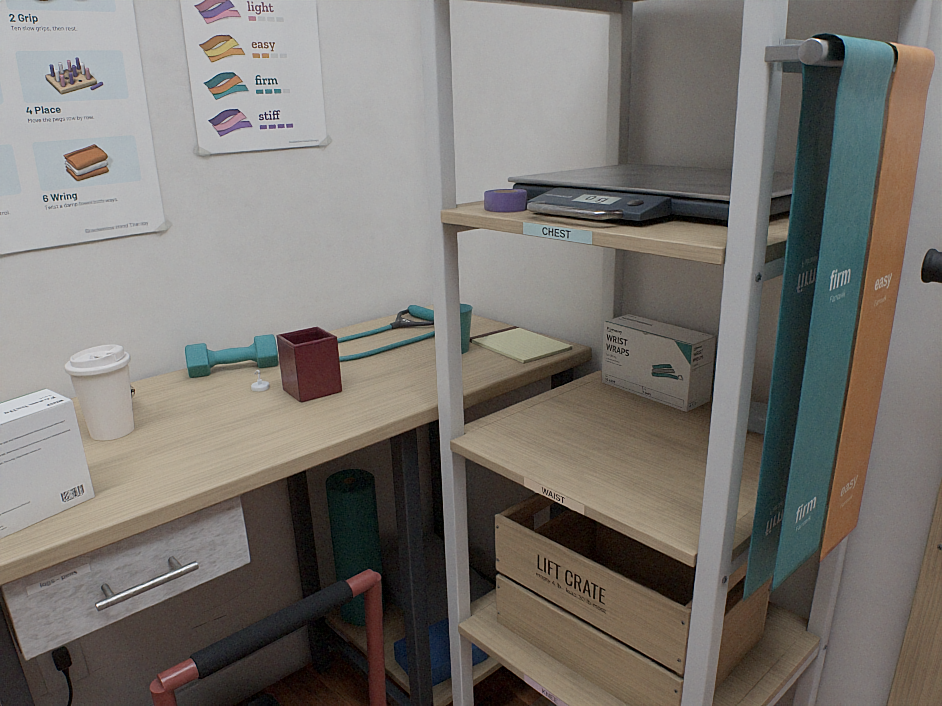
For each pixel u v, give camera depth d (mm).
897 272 836
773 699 1097
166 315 1376
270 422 1151
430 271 1796
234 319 1474
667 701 1014
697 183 921
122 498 932
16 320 1200
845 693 1233
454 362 1111
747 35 643
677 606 959
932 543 1031
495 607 1303
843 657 1220
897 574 1115
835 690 1247
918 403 1032
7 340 1198
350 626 1689
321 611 1030
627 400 1271
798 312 740
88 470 922
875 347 842
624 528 906
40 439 864
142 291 1335
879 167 811
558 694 1102
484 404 1788
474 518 1941
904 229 820
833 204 660
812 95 653
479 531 1939
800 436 736
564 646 1147
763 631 1195
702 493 964
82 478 917
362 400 1227
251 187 1432
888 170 744
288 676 1767
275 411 1193
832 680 1247
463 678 1313
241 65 1354
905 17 884
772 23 625
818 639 1190
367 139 1586
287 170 1476
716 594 829
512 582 1211
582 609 1094
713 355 1226
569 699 1092
